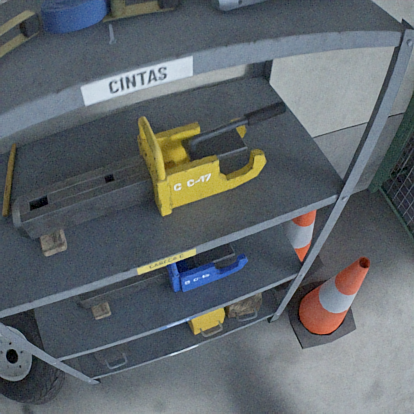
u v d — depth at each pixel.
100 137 0.827
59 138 0.827
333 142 1.386
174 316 1.016
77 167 0.781
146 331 0.990
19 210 0.625
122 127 0.844
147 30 0.376
